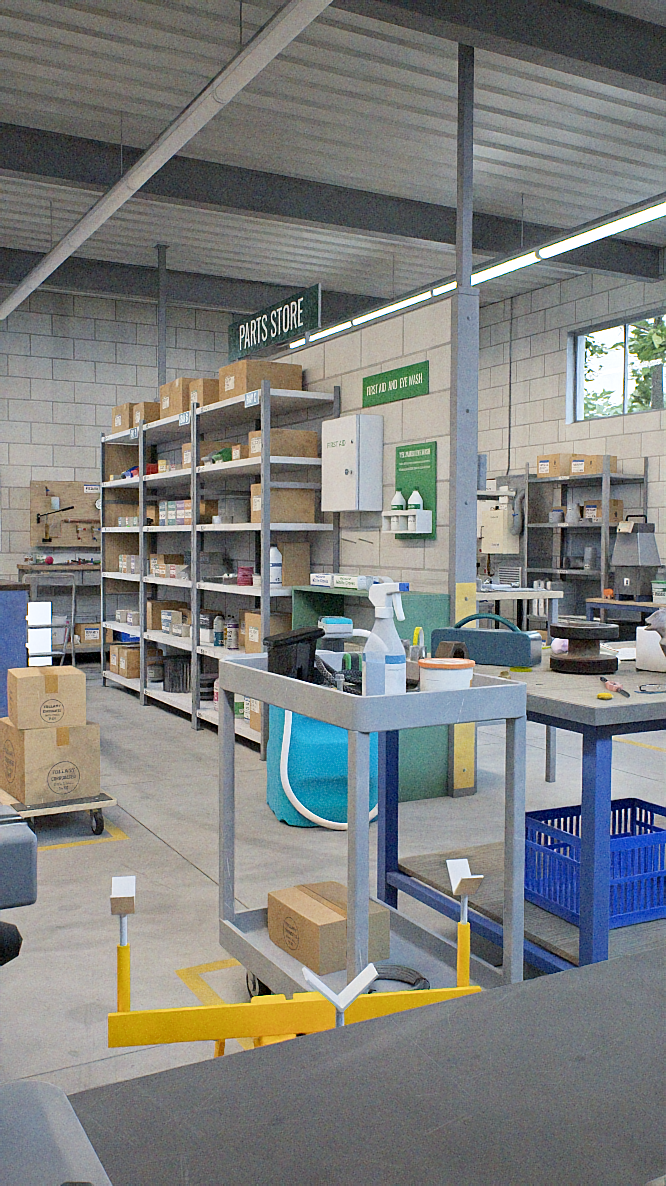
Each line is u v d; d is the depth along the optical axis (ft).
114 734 19.698
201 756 17.745
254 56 12.857
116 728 20.321
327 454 17.158
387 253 26.892
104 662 26.088
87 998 8.393
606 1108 1.421
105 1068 7.286
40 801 12.749
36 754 12.704
